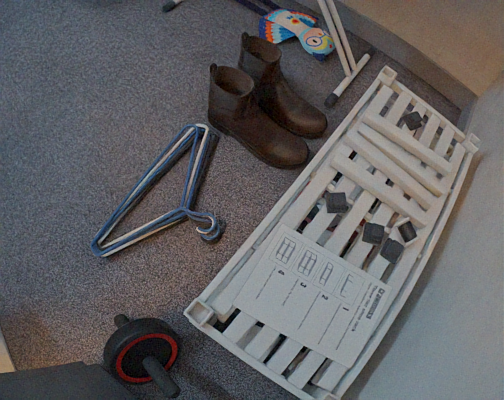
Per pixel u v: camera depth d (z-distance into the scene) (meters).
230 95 0.770
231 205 0.862
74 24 1.066
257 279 0.514
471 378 0.285
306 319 0.497
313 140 0.951
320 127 0.920
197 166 0.871
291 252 0.534
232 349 0.471
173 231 0.824
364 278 0.527
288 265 0.526
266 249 0.532
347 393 0.550
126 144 0.898
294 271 0.523
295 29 1.057
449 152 0.714
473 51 0.873
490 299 0.358
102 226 0.810
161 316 0.747
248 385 0.704
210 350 0.728
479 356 0.301
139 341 0.605
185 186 0.829
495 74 0.869
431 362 0.390
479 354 0.303
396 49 1.074
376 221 0.566
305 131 0.926
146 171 0.838
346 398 0.536
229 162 0.904
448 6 0.816
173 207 0.846
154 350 0.628
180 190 0.864
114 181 0.857
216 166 0.897
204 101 0.969
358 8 1.054
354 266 0.533
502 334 0.287
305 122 0.915
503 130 0.630
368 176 0.572
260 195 0.878
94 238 0.751
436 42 0.952
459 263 0.513
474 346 0.324
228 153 0.913
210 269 0.799
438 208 0.587
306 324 0.494
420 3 0.878
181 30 1.073
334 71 1.058
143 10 1.106
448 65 0.986
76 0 1.123
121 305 0.745
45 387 0.391
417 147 0.605
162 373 0.578
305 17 1.112
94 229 0.805
